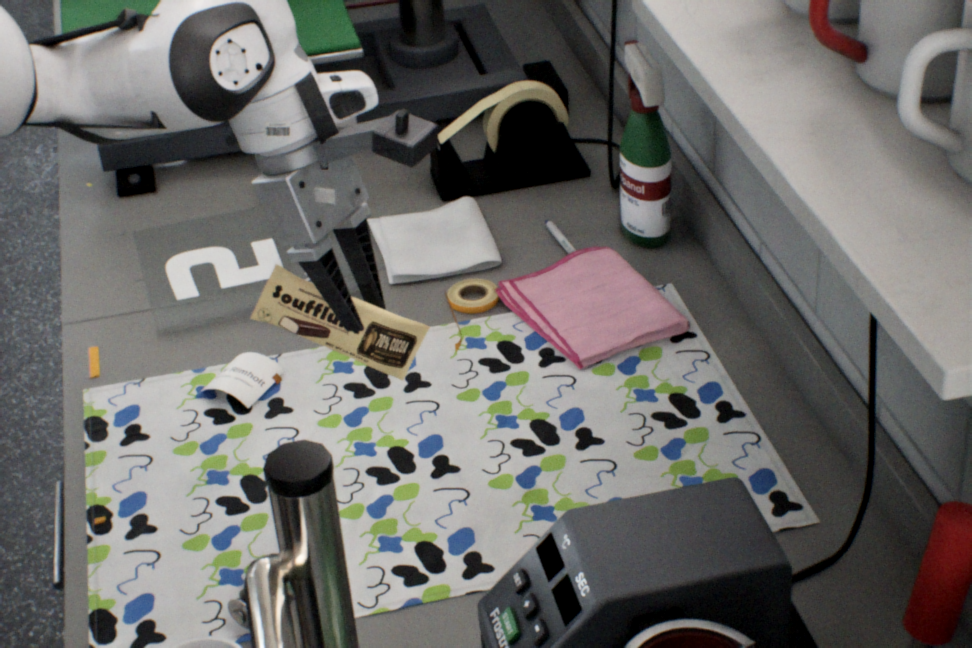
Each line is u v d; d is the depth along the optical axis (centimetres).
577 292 183.4
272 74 137.3
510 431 165.2
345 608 63.2
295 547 60.6
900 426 149.4
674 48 104.5
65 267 198.0
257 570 60.9
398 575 148.4
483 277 190.2
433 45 227.6
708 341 176.4
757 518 126.8
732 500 128.7
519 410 168.0
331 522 60.6
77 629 145.8
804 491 154.9
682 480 157.1
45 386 320.0
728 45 102.9
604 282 184.6
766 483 156.0
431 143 137.0
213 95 129.4
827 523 151.0
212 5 131.7
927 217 84.1
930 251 81.4
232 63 130.5
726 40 103.6
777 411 165.4
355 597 146.4
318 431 167.2
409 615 144.3
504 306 184.8
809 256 164.3
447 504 156.3
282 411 170.5
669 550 124.3
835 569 145.9
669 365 173.0
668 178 188.8
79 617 147.0
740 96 96.9
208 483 161.4
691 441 162.0
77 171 218.6
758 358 173.2
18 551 279.8
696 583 121.5
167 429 169.2
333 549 61.3
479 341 179.0
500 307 184.7
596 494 156.1
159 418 170.9
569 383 171.4
